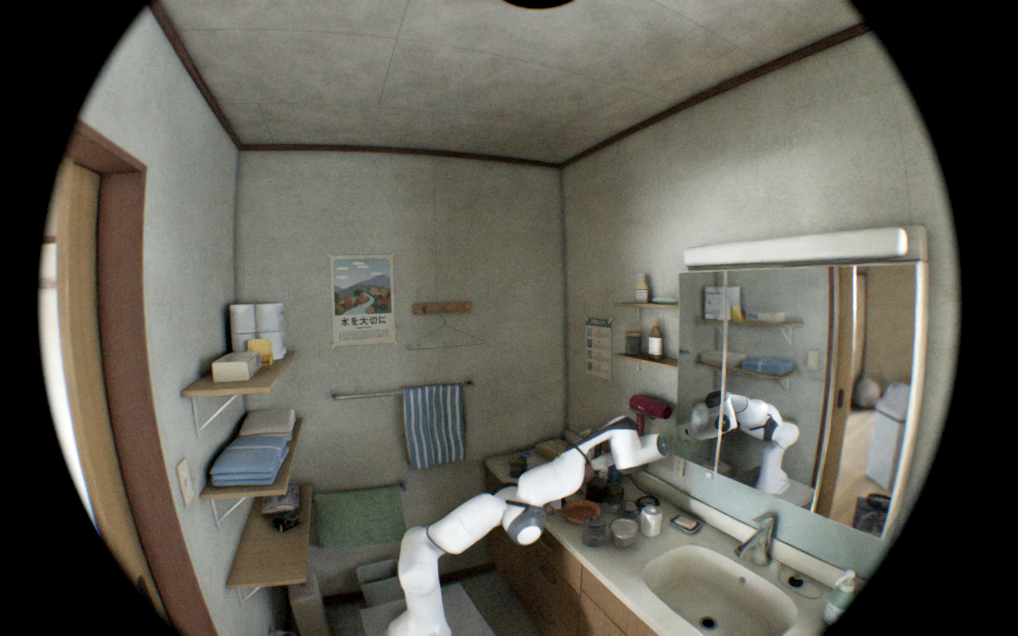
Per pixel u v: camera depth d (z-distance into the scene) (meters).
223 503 1.079
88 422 0.574
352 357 1.762
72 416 0.542
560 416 2.219
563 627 1.290
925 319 0.620
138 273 0.686
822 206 0.889
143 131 0.660
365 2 0.759
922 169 0.621
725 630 0.859
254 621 1.058
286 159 1.608
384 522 1.722
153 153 0.724
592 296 1.976
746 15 0.759
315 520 1.683
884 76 0.660
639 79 1.169
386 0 0.763
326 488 1.709
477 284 2.000
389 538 1.729
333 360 1.727
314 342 1.691
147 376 0.701
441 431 1.839
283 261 1.626
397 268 1.838
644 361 1.473
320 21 0.803
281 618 1.406
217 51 0.824
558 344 2.199
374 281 1.793
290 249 1.637
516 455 2.057
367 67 1.060
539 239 2.135
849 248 0.713
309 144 1.630
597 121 1.547
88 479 0.551
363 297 1.774
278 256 1.616
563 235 2.196
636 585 0.989
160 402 0.758
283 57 0.929
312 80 1.087
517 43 0.986
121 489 0.650
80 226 0.578
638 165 1.601
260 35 0.806
